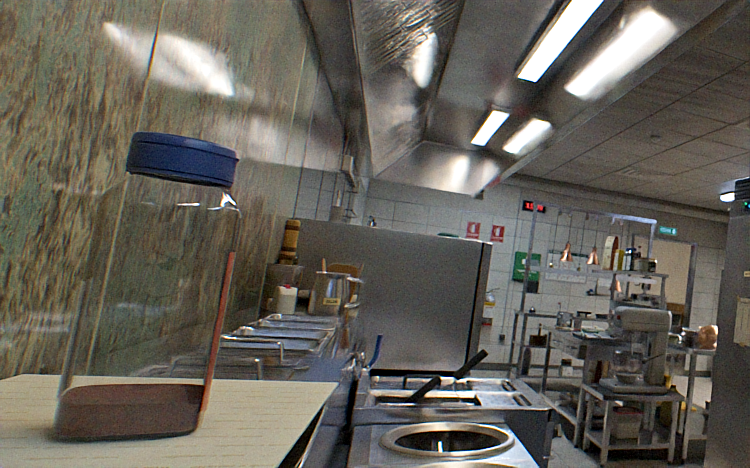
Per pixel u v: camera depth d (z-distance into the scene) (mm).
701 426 4976
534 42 2993
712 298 9830
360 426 1755
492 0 2630
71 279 723
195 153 467
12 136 573
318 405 599
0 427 438
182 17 929
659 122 5161
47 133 628
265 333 1256
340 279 1669
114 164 785
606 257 6100
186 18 945
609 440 4449
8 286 603
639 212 9280
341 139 3506
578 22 2663
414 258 2418
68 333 736
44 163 631
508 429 1884
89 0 666
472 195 5668
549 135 3196
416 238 2425
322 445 727
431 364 2432
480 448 1763
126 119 798
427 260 2441
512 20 2814
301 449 506
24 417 467
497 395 2187
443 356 2454
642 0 2272
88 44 678
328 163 3069
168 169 457
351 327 1459
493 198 8252
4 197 575
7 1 536
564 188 8683
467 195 8093
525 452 1654
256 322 1359
